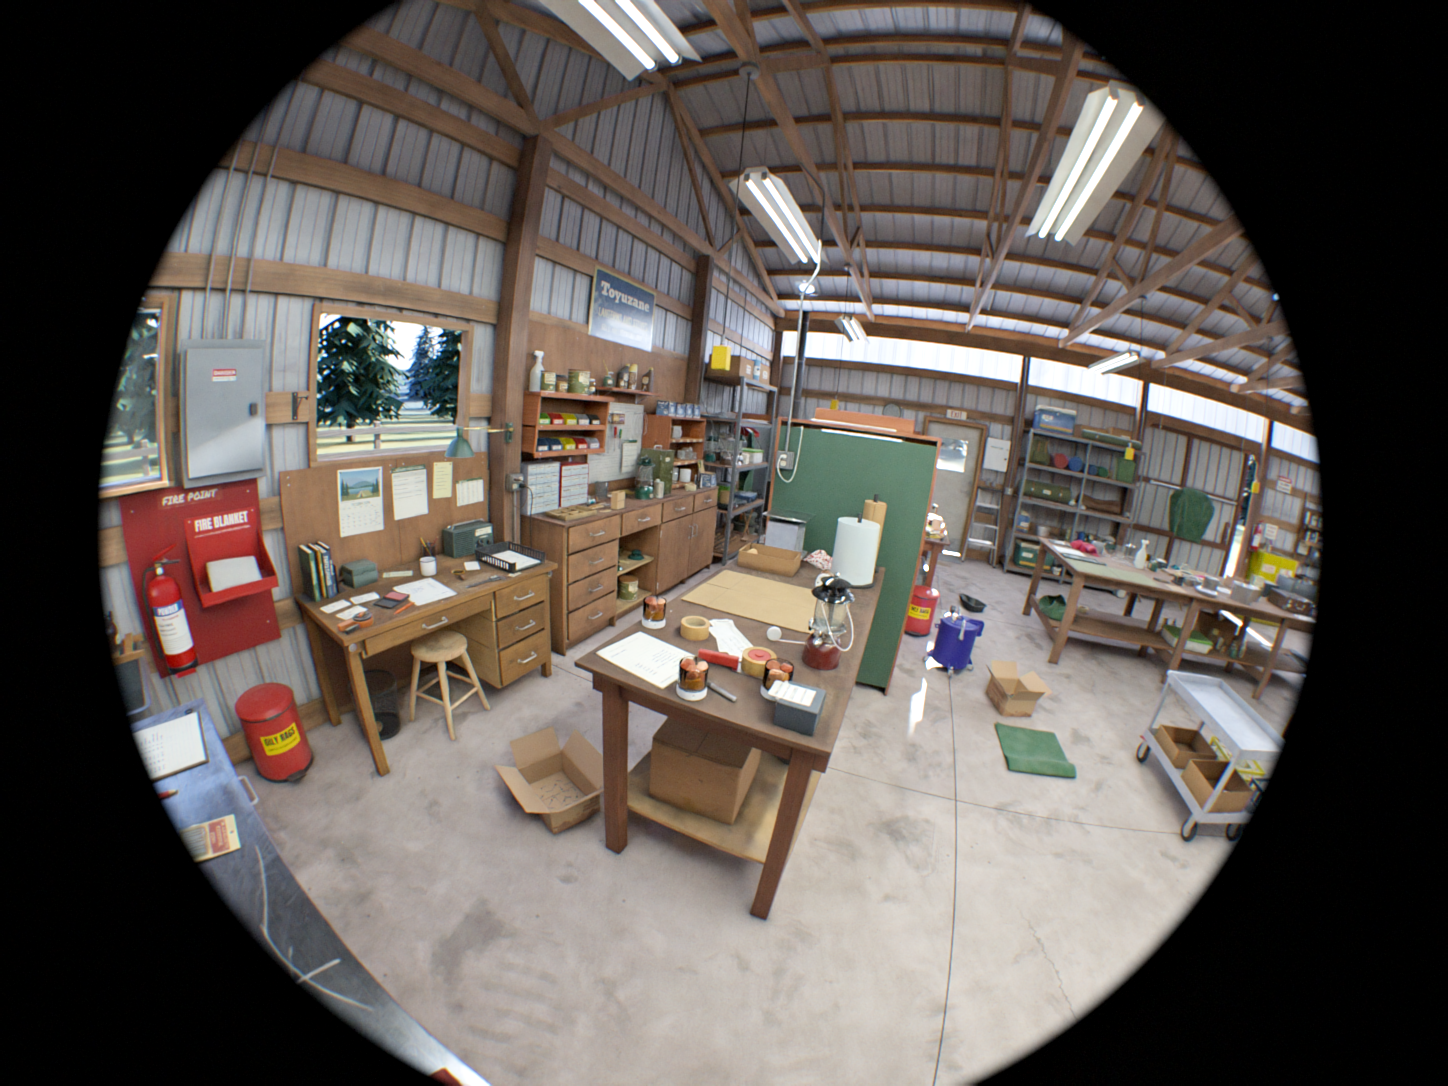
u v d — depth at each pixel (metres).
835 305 6.697
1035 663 3.319
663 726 1.609
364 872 1.172
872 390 6.917
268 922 0.362
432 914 1.111
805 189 4.425
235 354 1.181
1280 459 4.016
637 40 0.988
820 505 2.825
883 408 6.835
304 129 1.153
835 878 1.496
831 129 3.482
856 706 2.716
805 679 1.391
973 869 1.478
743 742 1.218
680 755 1.509
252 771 1.380
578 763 1.847
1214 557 4.891
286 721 1.440
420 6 1.255
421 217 1.891
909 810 1.853
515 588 2.305
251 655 1.523
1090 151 1.007
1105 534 5.697
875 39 2.287
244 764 1.393
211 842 0.426
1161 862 1.245
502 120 1.992
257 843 0.481
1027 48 1.836
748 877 1.499
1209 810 1.265
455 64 1.634
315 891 1.009
